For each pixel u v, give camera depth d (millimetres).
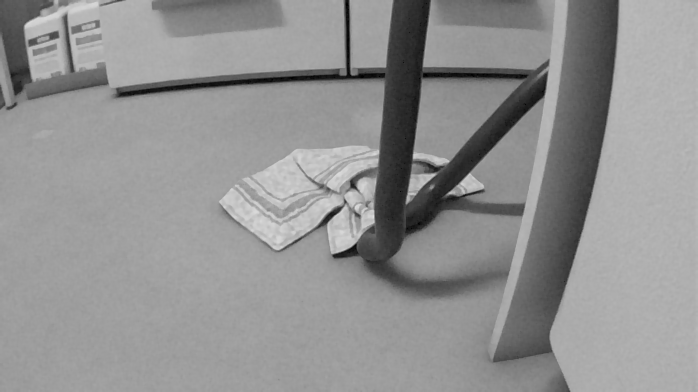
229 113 1004
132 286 534
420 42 367
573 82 285
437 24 1106
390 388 419
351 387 421
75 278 539
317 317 501
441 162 754
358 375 433
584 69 280
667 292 193
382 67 1160
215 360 445
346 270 568
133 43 1063
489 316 495
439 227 640
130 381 409
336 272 565
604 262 264
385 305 516
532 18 1104
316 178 704
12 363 396
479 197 704
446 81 1173
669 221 193
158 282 543
